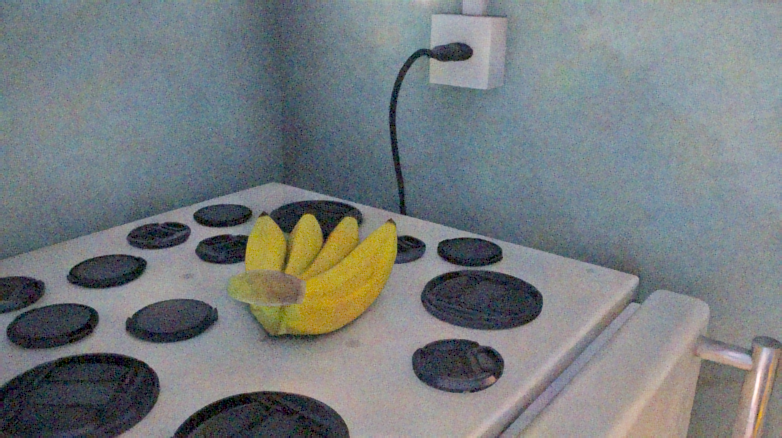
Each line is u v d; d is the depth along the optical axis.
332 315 0.477
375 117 0.829
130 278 0.574
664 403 0.496
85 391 0.410
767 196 0.590
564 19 0.658
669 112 0.622
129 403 0.403
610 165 0.668
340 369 0.455
